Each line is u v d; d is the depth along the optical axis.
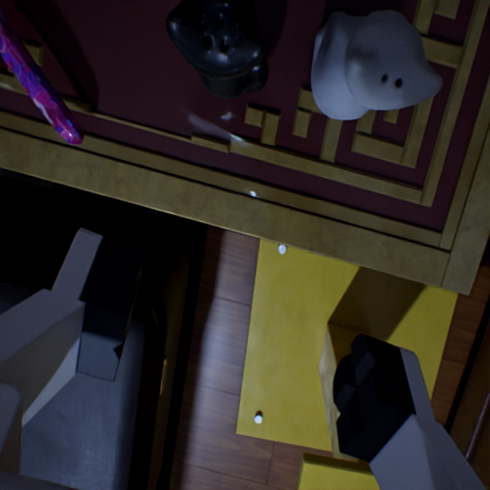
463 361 0.993
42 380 0.078
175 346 0.780
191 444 1.087
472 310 0.960
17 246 0.598
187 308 0.983
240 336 1.003
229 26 0.166
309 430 1.046
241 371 1.027
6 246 0.599
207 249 0.952
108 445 0.577
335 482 0.444
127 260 0.088
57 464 0.586
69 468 0.587
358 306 0.957
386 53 0.166
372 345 0.101
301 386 1.015
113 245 0.089
